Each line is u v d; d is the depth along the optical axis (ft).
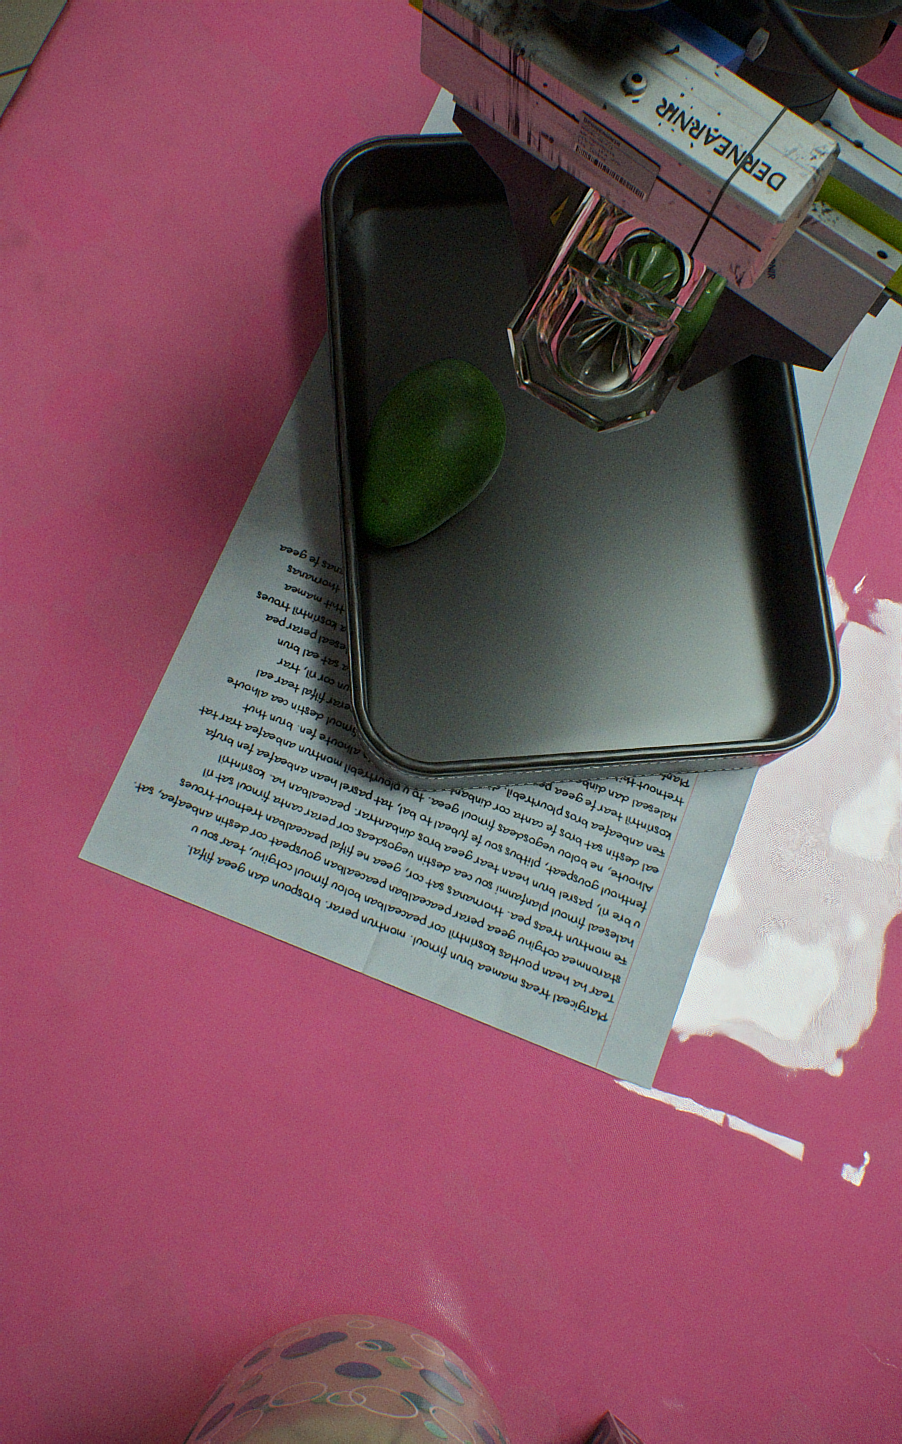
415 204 1.897
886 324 1.901
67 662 1.712
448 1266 1.557
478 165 1.832
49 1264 1.533
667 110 0.778
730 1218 1.588
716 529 1.796
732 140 0.777
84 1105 1.579
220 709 1.705
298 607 1.745
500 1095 1.608
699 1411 1.533
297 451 1.801
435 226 1.889
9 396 1.776
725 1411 1.534
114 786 1.672
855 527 1.823
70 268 1.828
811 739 1.743
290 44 1.960
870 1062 1.643
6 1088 1.578
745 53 0.879
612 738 1.714
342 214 1.843
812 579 1.654
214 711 1.704
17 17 4.893
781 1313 1.564
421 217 1.892
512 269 1.879
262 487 1.785
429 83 1.965
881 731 1.752
